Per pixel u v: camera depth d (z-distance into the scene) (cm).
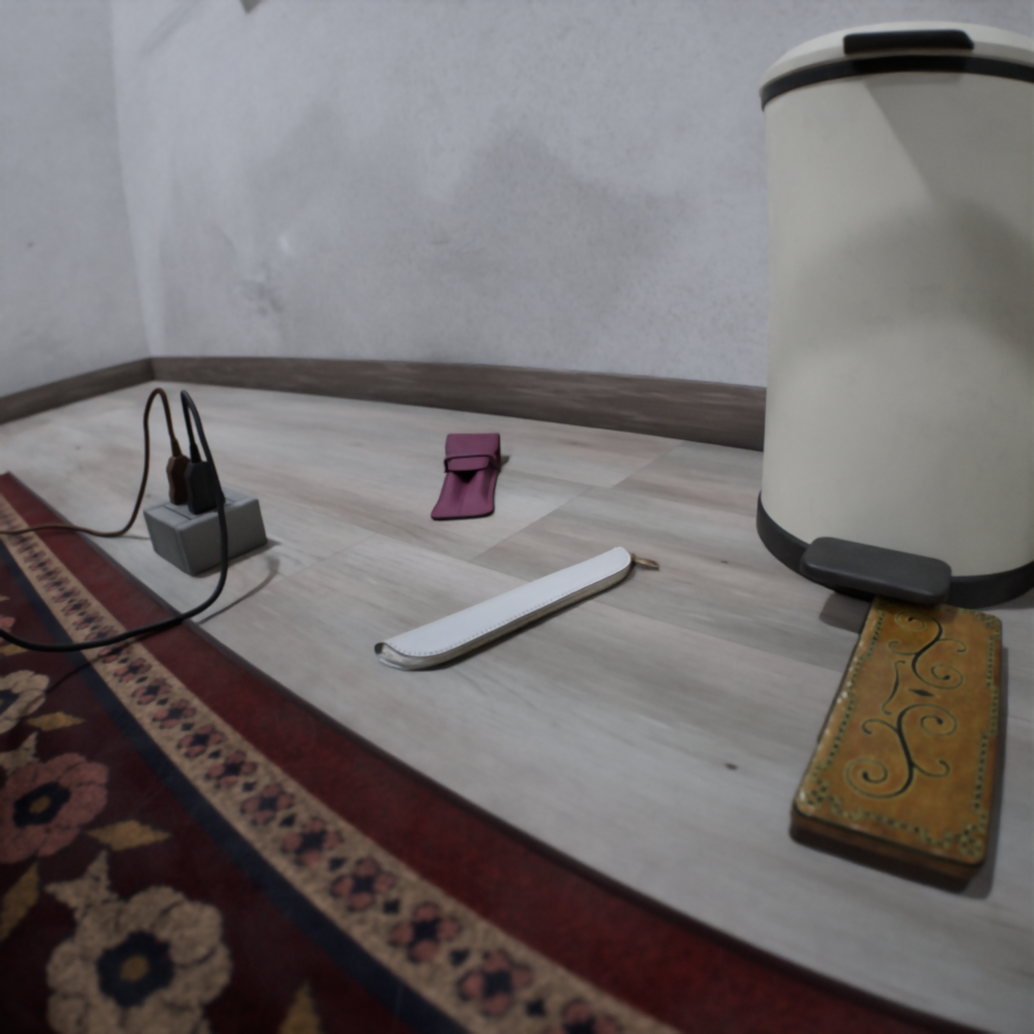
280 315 124.6
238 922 21.4
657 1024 17.1
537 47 71.1
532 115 75.4
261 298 127.2
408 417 99.1
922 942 18.4
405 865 24.3
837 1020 16.0
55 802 26.8
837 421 39.3
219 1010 17.7
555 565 50.0
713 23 57.7
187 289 147.8
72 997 17.1
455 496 63.2
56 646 37.0
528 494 64.6
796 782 27.2
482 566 50.7
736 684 34.6
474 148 82.6
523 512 60.3
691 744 30.6
